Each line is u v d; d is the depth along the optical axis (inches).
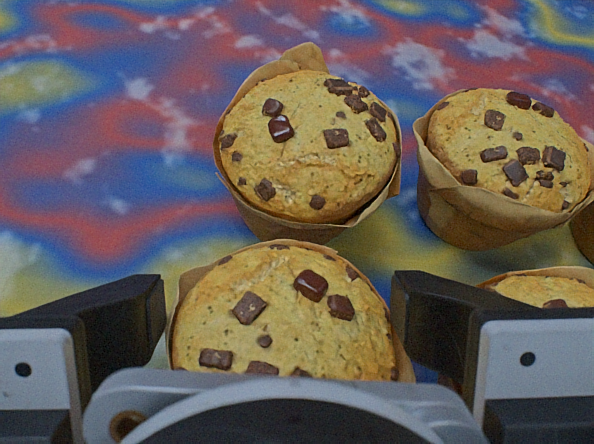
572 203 7.92
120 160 9.62
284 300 5.94
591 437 3.29
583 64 13.03
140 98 10.49
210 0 12.45
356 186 7.30
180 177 9.59
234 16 12.24
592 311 3.76
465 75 12.19
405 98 11.49
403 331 5.83
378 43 12.40
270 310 5.82
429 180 8.32
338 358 5.69
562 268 7.34
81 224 8.81
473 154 7.70
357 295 6.36
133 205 9.14
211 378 2.81
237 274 6.16
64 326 3.53
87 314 5.00
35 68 10.57
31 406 3.43
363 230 9.48
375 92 11.47
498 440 3.33
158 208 9.17
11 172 9.17
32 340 3.33
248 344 5.58
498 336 3.45
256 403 2.28
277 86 7.98
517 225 7.85
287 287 6.07
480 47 12.84
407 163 10.48
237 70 11.28
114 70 10.82
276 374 5.37
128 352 5.44
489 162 7.61
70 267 8.37
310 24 12.45
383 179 7.60
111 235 8.77
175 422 2.31
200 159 9.87
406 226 9.65
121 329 5.33
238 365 5.46
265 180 7.24
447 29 13.05
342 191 7.23
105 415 2.69
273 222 7.56
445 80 12.00
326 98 7.71
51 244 8.54
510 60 12.72
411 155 10.61
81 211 8.94
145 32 11.56
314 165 7.18
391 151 7.66
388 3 13.32
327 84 7.84
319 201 7.19
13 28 11.10
